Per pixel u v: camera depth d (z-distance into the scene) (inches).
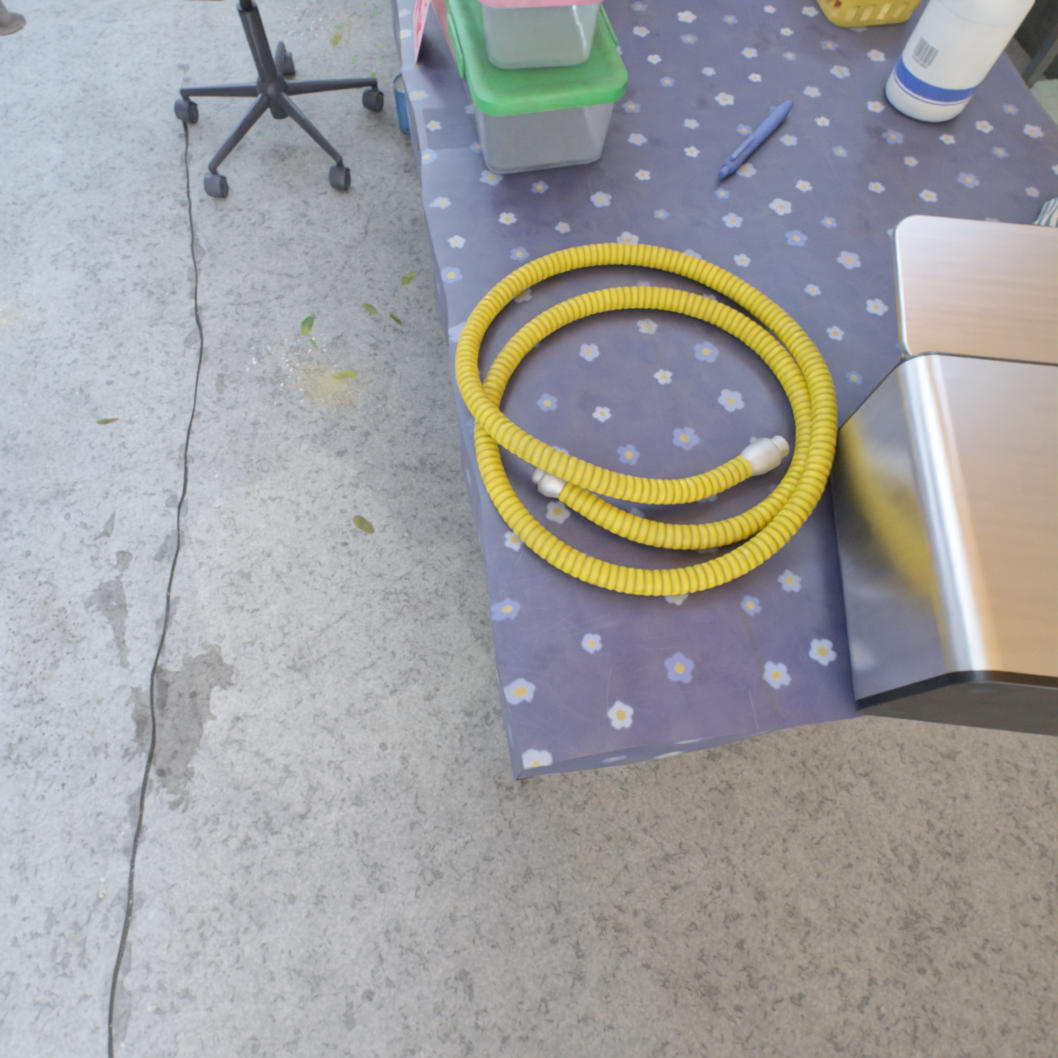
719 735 15.58
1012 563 12.56
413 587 48.22
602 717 15.62
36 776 42.30
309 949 38.72
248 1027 37.10
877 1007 38.15
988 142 24.63
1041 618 12.12
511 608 16.70
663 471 18.46
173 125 68.84
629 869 40.84
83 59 73.11
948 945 39.51
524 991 38.09
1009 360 14.66
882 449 15.36
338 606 47.49
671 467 18.52
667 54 26.49
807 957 39.10
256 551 49.11
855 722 44.86
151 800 41.86
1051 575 12.48
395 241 62.60
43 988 37.64
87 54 73.49
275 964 38.37
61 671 45.11
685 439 18.91
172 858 40.52
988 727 15.48
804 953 39.18
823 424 17.64
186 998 37.60
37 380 55.11
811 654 16.37
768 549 16.58
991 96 25.78
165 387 55.09
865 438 16.21
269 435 53.36
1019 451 13.62
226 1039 36.85
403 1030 37.20
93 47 74.04
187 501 50.71
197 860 40.51
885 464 15.16
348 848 40.99
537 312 20.76
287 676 45.31
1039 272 15.66
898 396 14.92
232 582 48.06
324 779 42.62
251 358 56.53
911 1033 37.66
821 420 17.73
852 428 16.94
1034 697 12.30
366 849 40.98
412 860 40.79
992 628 12.02
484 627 47.08
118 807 41.65
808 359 18.88
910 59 24.01
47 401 54.26
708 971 38.70
